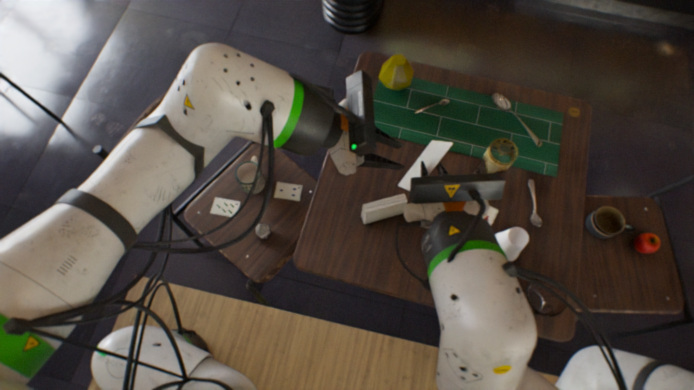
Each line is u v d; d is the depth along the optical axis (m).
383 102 1.217
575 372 0.766
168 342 0.763
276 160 1.479
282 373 0.952
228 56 0.498
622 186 1.961
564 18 2.319
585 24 2.306
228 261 1.811
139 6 2.312
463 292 0.476
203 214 1.404
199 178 1.948
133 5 2.314
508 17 2.317
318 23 2.285
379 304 1.754
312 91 0.553
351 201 1.110
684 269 1.823
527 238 0.989
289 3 2.333
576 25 2.303
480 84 1.248
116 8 2.305
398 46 2.236
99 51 2.200
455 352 0.471
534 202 1.104
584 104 1.227
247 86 0.506
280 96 0.532
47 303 0.428
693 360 1.691
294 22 2.286
